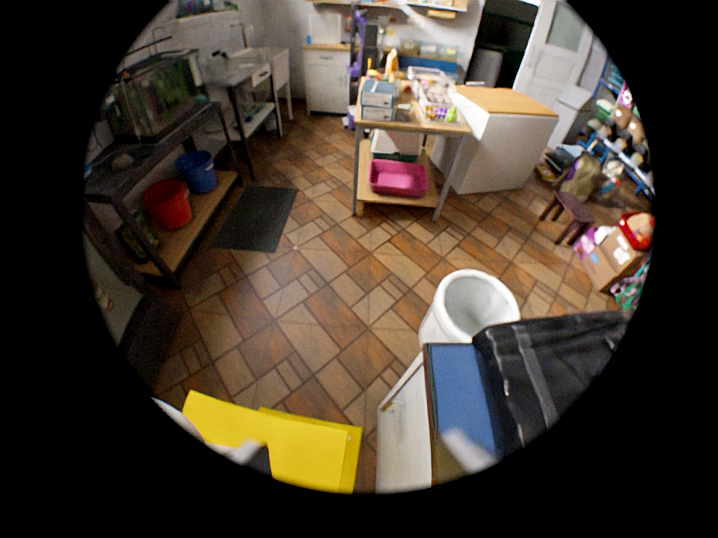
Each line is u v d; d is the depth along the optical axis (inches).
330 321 52.48
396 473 20.40
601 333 13.41
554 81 128.26
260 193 81.64
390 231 73.39
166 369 41.13
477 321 28.72
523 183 93.86
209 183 71.12
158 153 44.99
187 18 54.73
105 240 29.48
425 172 78.80
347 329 51.48
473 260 67.49
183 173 64.60
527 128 75.72
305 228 71.84
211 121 84.00
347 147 109.19
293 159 98.82
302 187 85.90
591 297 59.81
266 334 49.17
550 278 64.19
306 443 16.02
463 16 112.81
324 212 77.39
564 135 118.21
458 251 69.54
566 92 113.84
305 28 119.24
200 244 64.46
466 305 29.93
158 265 47.64
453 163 63.41
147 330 37.57
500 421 12.17
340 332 50.90
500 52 138.62
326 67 114.90
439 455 2.74
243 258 62.52
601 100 126.62
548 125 76.71
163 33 56.04
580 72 122.78
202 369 42.52
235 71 72.76
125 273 33.42
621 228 56.04
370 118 56.82
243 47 102.66
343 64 113.86
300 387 42.54
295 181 88.16
